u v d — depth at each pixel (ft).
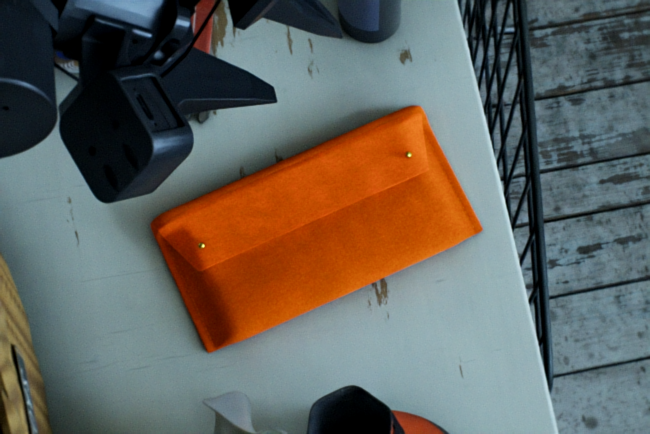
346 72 3.070
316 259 2.895
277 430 2.462
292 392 2.879
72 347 2.913
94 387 2.889
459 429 2.851
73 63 2.948
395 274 2.943
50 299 2.942
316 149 2.964
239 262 2.901
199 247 2.895
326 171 2.947
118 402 2.879
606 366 5.011
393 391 2.876
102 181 2.034
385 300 2.928
